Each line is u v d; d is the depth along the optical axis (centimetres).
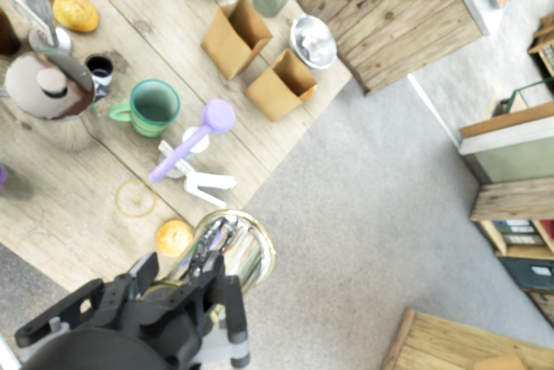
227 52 67.0
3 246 117.7
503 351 162.9
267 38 66.6
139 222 60.8
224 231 32.1
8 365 104.1
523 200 253.3
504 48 367.3
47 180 54.3
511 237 278.0
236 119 74.7
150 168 63.2
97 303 21.2
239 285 20.1
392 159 237.1
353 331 195.3
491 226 276.9
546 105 232.4
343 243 201.2
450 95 292.2
